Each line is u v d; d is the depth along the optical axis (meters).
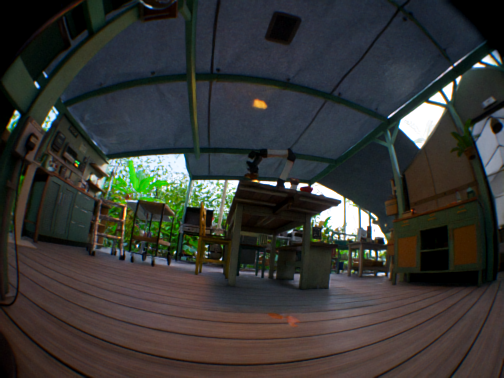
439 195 1.777
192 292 1.033
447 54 0.648
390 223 6.388
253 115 2.741
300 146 3.791
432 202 1.911
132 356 0.255
